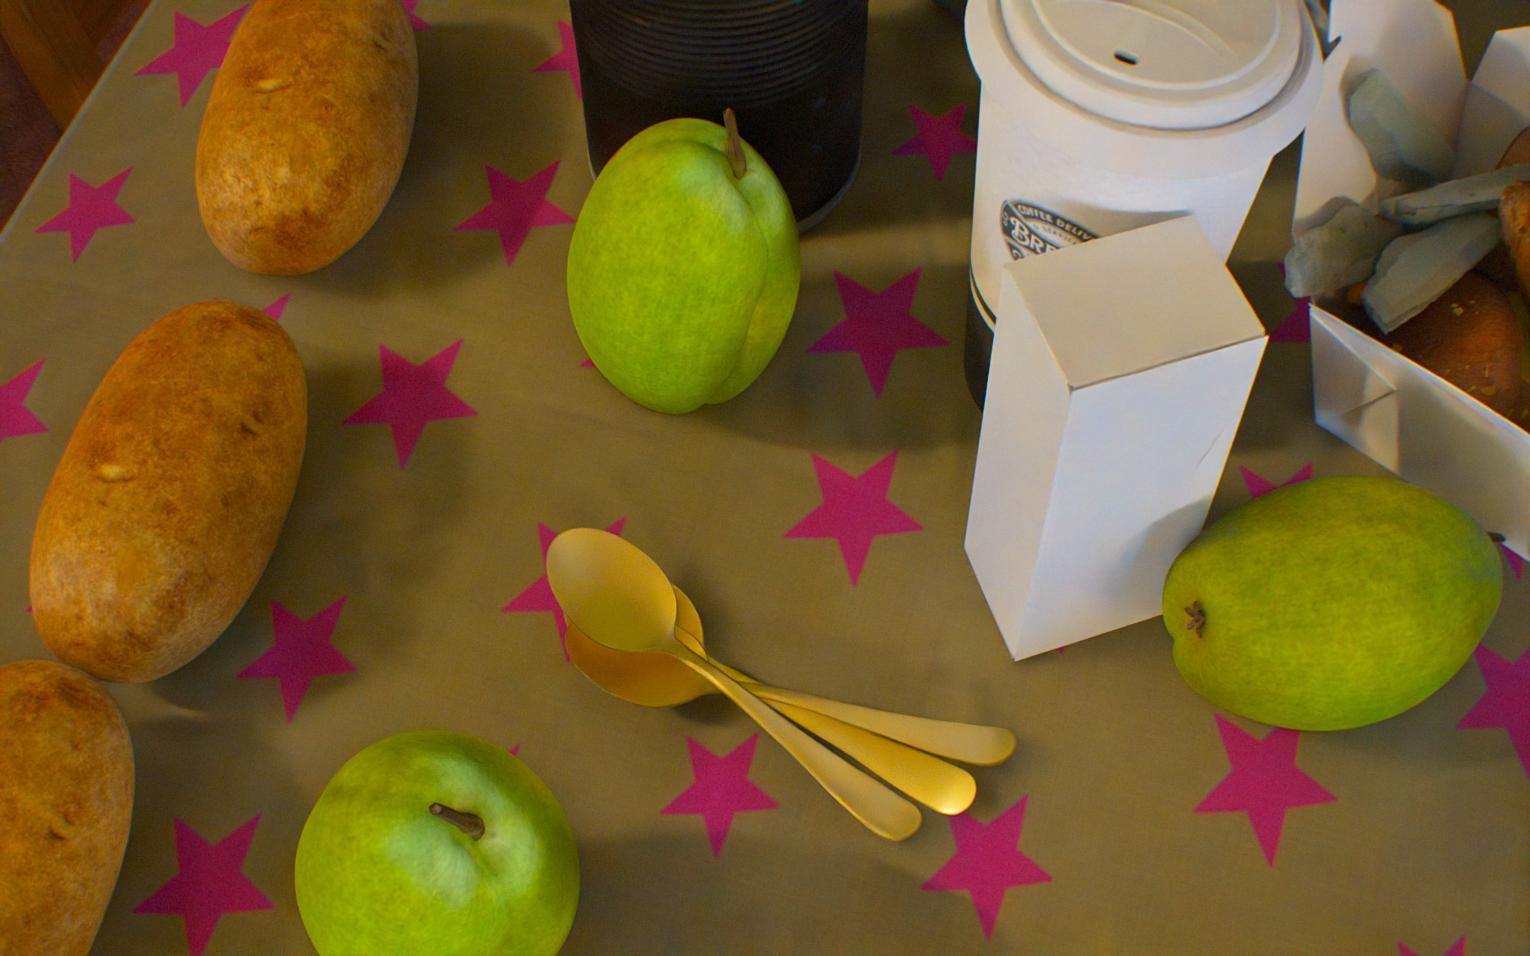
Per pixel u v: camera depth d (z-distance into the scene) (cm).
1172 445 44.4
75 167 63.3
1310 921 48.8
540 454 56.7
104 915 50.2
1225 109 40.8
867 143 62.1
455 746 41.1
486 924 40.8
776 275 51.0
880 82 63.5
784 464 56.2
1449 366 50.0
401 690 53.1
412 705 52.9
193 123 64.0
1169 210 43.5
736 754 51.8
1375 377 50.9
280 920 50.0
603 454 56.6
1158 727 51.7
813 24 51.6
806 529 55.1
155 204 62.2
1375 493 47.4
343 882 39.7
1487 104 54.6
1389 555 46.0
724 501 55.7
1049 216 45.3
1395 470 55.0
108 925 50.0
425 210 61.5
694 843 50.6
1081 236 45.2
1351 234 49.9
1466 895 48.9
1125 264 42.7
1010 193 46.0
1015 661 52.8
